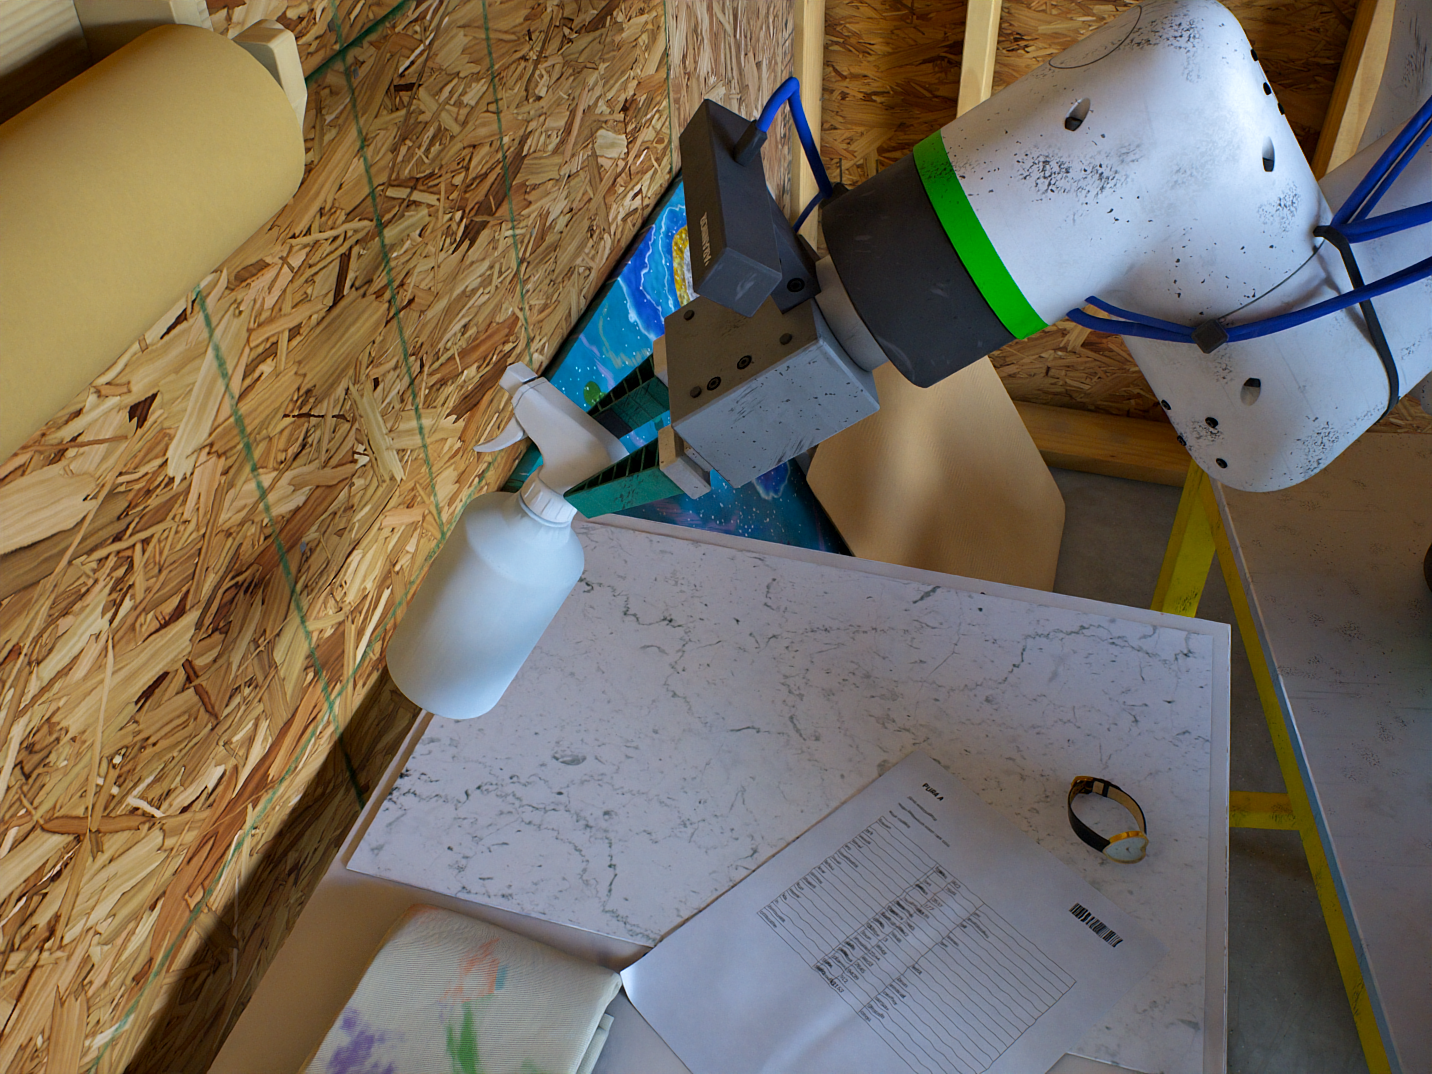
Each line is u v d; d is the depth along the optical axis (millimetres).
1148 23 546
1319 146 2035
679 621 1064
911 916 858
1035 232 563
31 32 577
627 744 971
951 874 881
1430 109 571
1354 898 888
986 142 570
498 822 922
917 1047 794
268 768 916
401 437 1022
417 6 931
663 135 1512
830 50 2192
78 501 686
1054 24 2062
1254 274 562
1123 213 555
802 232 2286
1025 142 560
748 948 844
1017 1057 786
